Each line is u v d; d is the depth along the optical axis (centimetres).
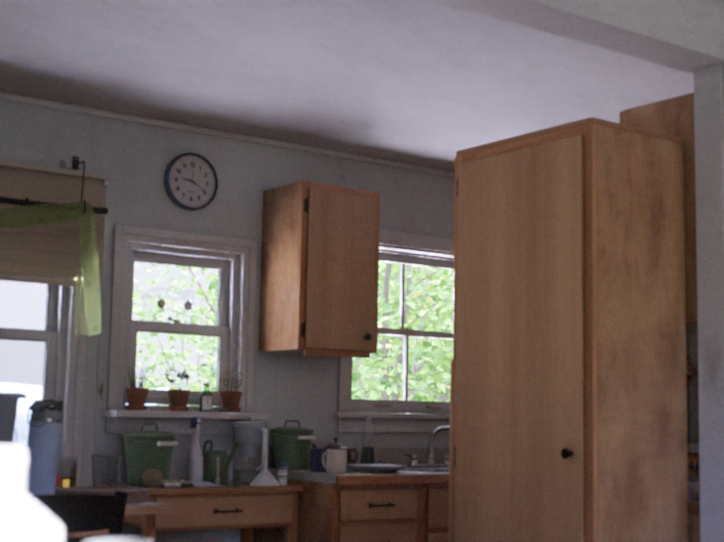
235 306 531.0
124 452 491.5
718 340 348.1
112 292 493.4
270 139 545.1
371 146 556.5
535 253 353.8
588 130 342.4
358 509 482.7
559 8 313.0
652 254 352.0
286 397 539.8
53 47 413.8
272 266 529.7
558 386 341.5
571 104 475.7
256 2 365.2
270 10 372.2
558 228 347.1
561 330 342.5
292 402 541.4
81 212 476.5
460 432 373.7
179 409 496.8
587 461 331.7
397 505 494.3
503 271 364.3
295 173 553.4
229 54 418.6
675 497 348.7
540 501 343.2
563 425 338.6
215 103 484.9
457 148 557.1
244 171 537.3
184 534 504.1
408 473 503.5
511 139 368.3
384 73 438.2
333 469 487.9
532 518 345.2
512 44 401.2
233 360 528.0
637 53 348.9
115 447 489.4
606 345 337.1
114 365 490.5
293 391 542.2
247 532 515.5
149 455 472.6
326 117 504.2
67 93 473.5
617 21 326.1
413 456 563.2
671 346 353.4
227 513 470.9
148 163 509.6
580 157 342.5
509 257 362.7
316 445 546.9
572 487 333.7
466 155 384.9
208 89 464.2
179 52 417.2
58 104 486.2
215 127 525.4
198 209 518.2
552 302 346.4
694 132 364.8
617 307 341.1
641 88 450.7
